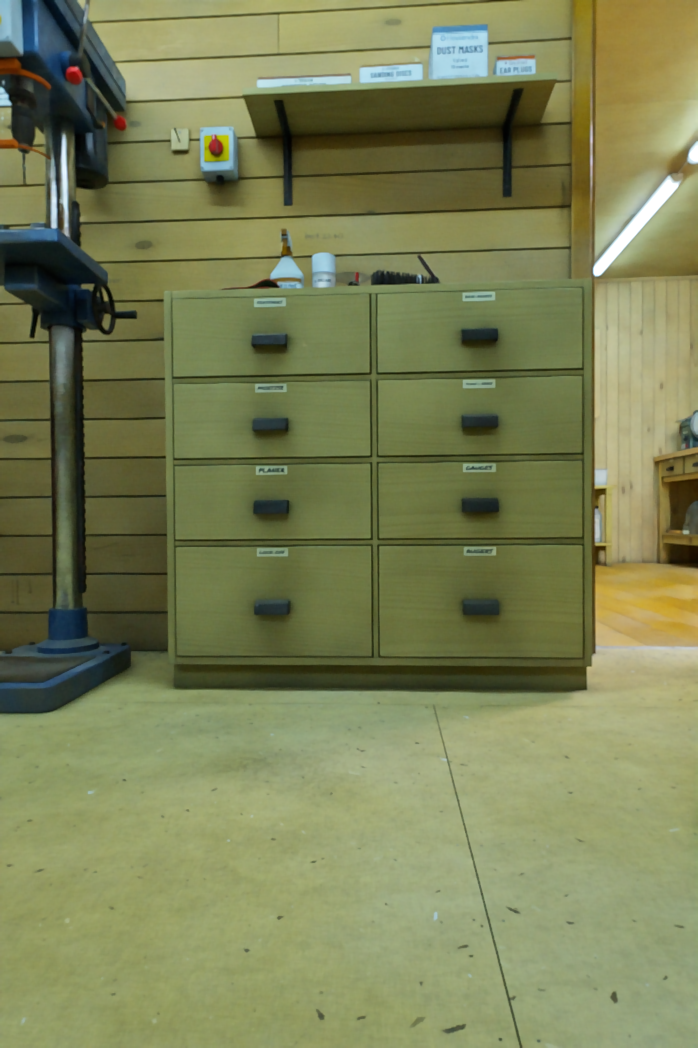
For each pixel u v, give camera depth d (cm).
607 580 416.8
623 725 129.1
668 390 563.0
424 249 198.0
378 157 198.4
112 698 151.3
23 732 127.9
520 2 195.3
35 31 152.9
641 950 62.7
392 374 153.3
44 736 125.3
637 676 168.2
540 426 150.9
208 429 155.5
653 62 297.0
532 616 151.7
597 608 291.5
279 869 77.2
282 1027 53.5
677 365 562.3
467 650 152.7
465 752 114.7
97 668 162.5
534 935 64.9
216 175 197.6
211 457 155.6
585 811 91.8
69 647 173.9
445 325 151.9
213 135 191.4
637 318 563.7
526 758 111.8
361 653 154.2
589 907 69.5
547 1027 53.4
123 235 203.4
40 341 205.6
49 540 206.2
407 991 57.4
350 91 179.5
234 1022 54.1
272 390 154.5
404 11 197.3
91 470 205.1
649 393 564.0
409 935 65.0
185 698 150.6
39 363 205.6
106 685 163.1
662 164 382.2
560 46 194.8
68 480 176.9
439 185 197.4
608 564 532.7
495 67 184.6
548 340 150.5
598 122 340.8
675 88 315.1
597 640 216.8
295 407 154.2
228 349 155.0
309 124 194.2
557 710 139.2
